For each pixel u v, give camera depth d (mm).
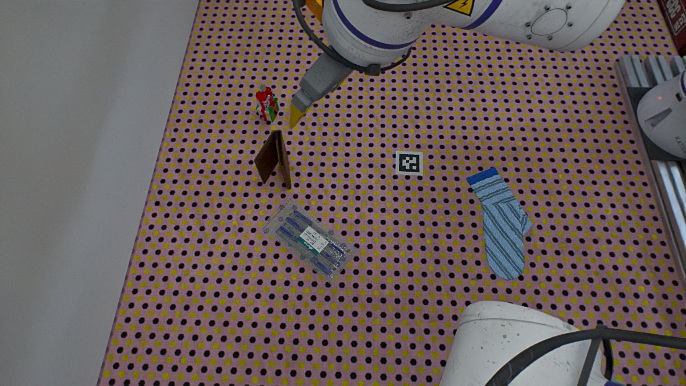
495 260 864
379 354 792
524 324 285
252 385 771
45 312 640
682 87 858
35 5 603
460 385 287
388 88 1066
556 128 1007
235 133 1012
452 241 887
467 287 844
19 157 582
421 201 928
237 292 846
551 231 894
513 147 985
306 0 456
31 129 602
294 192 942
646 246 877
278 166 971
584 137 995
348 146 992
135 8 871
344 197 935
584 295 835
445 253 876
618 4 356
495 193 930
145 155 930
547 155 975
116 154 817
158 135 988
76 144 700
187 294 845
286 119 1028
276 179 956
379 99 1051
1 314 560
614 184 940
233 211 923
